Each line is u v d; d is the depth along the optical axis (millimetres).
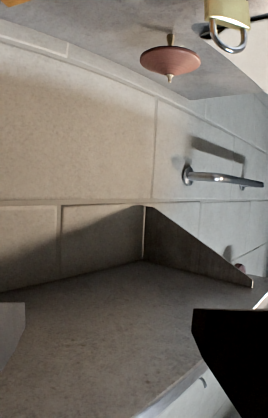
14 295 338
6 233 348
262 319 62
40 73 354
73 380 189
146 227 553
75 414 154
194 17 280
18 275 367
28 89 345
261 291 390
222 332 79
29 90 346
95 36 344
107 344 245
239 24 228
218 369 78
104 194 472
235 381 68
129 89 487
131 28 320
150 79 529
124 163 500
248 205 1039
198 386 920
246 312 68
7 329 82
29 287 370
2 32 300
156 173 575
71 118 404
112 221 492
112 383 190
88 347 238
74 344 241
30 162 364
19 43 323
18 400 159
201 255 470
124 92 479
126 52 393
